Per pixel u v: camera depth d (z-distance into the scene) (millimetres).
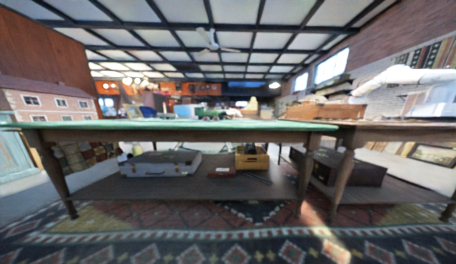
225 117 1063
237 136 598
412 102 1729
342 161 621
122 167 896
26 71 1493
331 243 602
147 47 3582
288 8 2335
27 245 578
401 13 2115
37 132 571
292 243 600
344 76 3004
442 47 1676
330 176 804
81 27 2768
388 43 2289
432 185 1142
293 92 5964
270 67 4997
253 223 710
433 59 1752
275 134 598
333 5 2263
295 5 2270
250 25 2749
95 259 525
